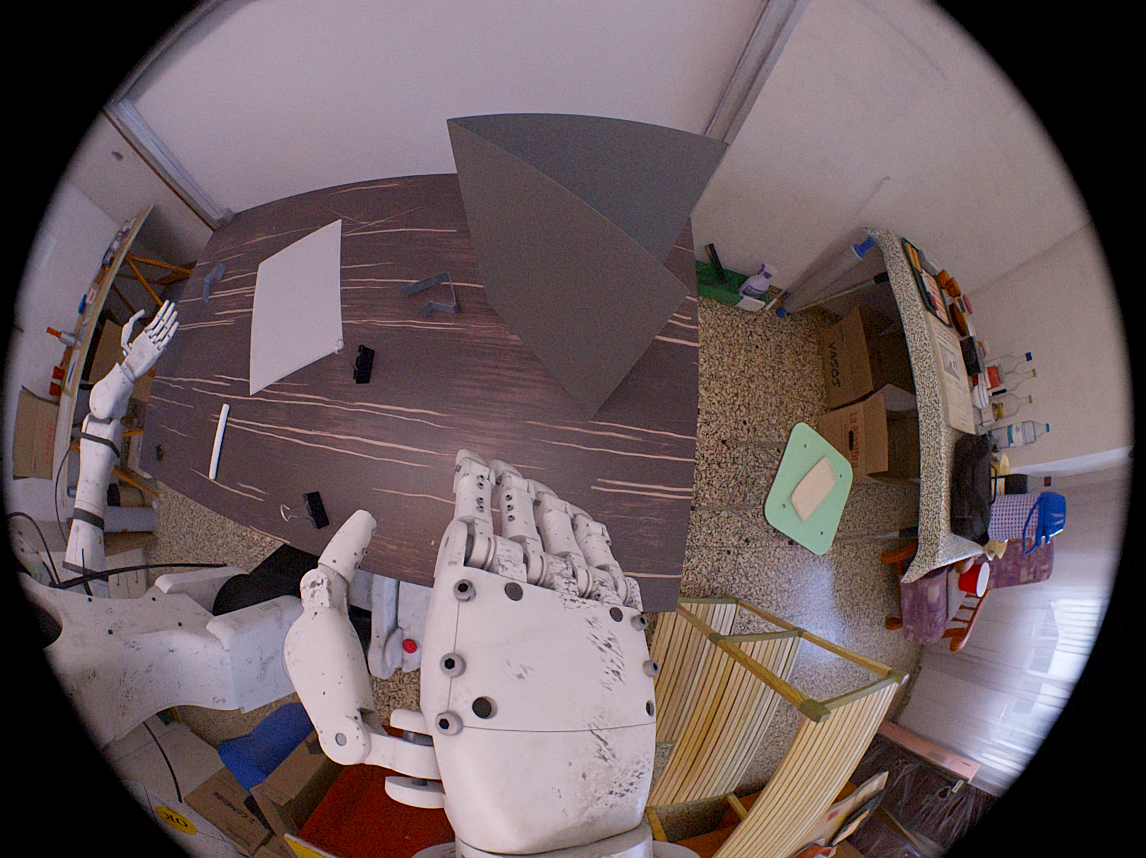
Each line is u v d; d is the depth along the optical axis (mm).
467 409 446
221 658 176
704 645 1042
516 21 206
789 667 690
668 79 284
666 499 448
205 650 162
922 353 614
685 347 487
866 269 970
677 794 592
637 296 198
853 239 856
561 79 310
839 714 320
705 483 1226
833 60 267
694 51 225
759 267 1234
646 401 468
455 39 226
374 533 111
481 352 460
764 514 770
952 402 543
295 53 153
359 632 649
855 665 1135
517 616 84
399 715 58
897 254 659
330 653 66
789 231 967
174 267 840
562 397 459
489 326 467
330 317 448
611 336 264
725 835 664
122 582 574
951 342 589
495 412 448
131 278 683
